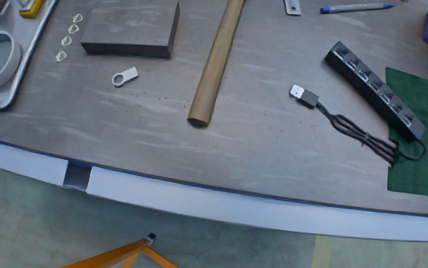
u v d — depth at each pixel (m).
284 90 0.311
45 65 0.321
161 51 0.308
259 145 0.295
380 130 0.299
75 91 0.311
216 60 0.297
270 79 0.314
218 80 0.295
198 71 0.316
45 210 1.140
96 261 0.528
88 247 1.103
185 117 0.302
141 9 0.311
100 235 1.118
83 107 0.306
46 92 0.311
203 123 0.288
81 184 0.386
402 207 0.275
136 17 0.308
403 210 0.274
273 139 0.296
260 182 0.285
